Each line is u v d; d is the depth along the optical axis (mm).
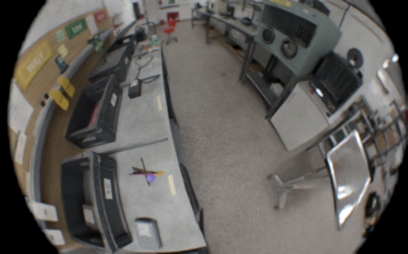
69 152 309
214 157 1287
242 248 695
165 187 408
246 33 1302
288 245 611
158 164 458
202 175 1172
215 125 1512
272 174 1170
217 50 2683
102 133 405
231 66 2279
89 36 481
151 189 397
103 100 430
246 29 1379
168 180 425
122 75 696
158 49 1018
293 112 1080
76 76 419
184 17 4796
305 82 930
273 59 1761
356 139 409
